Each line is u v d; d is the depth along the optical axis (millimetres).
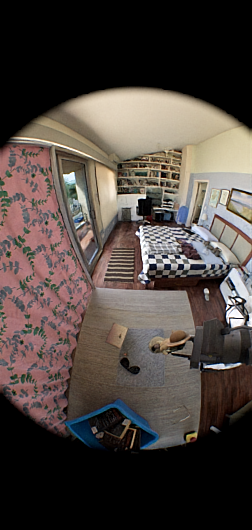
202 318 1323
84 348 537
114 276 1969
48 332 335
